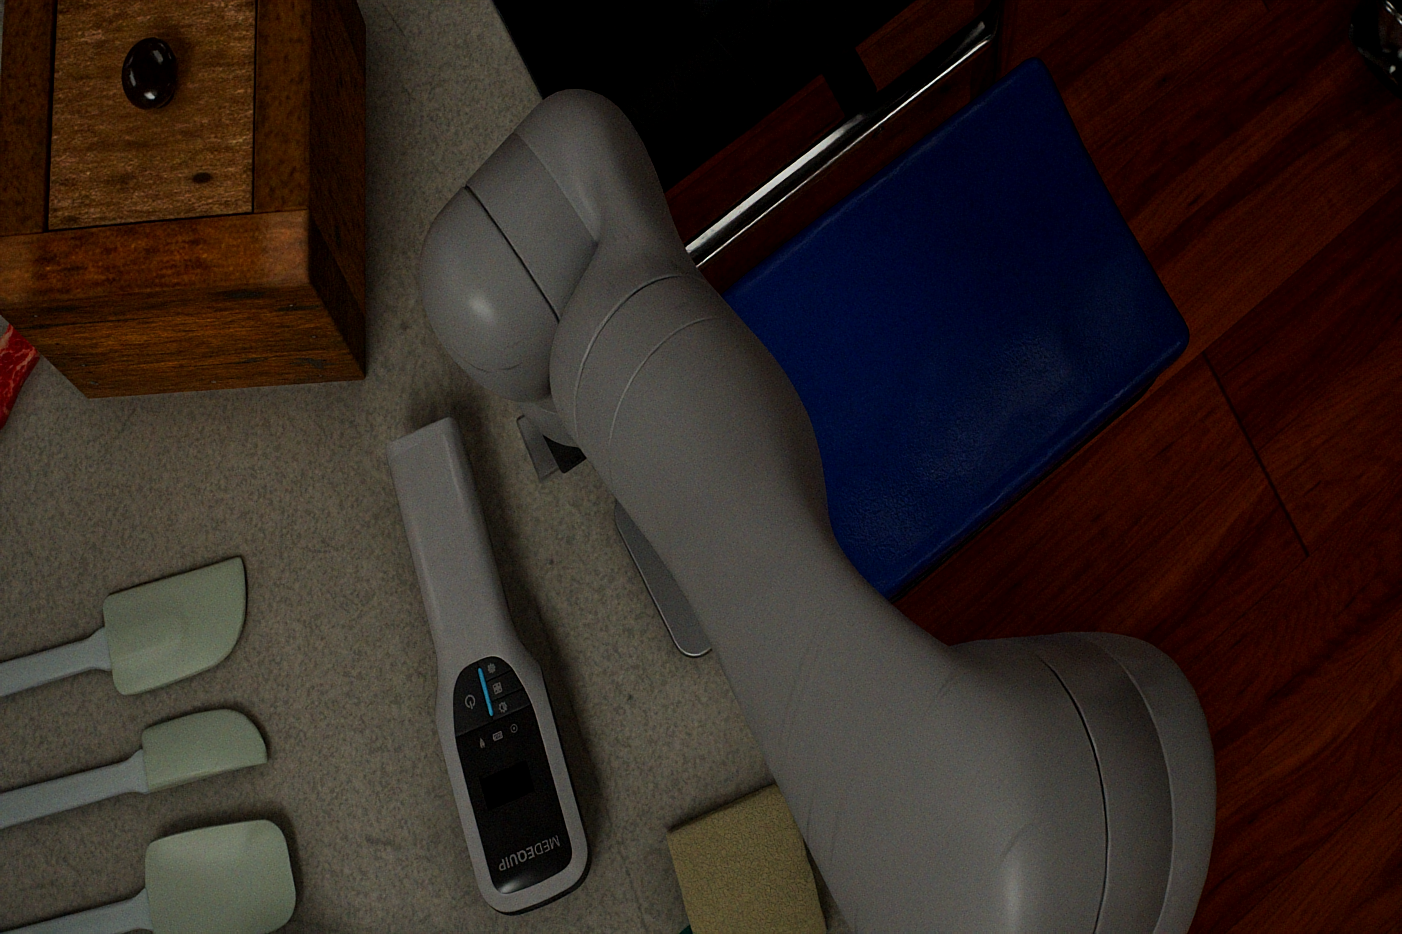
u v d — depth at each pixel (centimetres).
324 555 118.1
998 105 117.0
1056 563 192.4
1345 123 199.0
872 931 59.6
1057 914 56.1
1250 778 189.2
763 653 64.2
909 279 116.2
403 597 117.7
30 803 115.0
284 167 102.6
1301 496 193.3
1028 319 116.0
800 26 127.9
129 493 118.7
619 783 116.1
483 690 111.1
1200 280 196.6
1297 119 199.1
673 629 116.3
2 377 118.7
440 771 116.2
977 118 116.8
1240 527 192.9
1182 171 198.3
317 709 116.7
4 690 116.1
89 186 103.0
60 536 118.3
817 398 115.3
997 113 117.0
